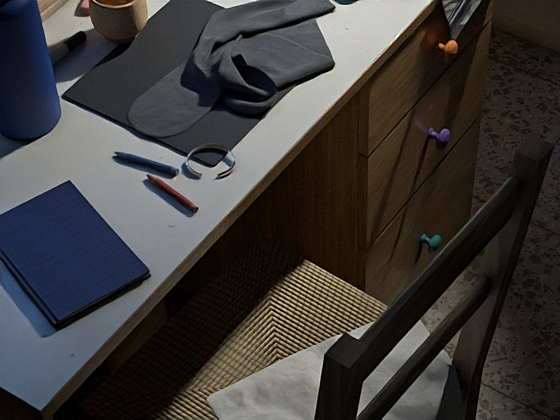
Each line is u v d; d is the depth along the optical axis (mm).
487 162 2697
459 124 2191
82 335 1480
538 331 2411
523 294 2469
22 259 1540
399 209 2116
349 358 1252
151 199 1615
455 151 2232
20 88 1620
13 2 1540
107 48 1802
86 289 1509
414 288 1352
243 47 1789
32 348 1469
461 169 2301
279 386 1760
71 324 1490
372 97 1828
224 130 1687
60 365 1453
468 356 1745
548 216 2597
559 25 2812
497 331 2413
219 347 1814
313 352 1804
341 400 1294
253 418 1728
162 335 1831
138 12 1758
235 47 1786
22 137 1681
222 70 1707
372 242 2082
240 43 1793
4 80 1607
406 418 1738
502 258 1565
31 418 1471
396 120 1941
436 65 1986
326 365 1268
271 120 1703
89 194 1623
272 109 1716
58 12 1855
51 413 1434
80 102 1727
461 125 2202
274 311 1856
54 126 1698
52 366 1453
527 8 2831
